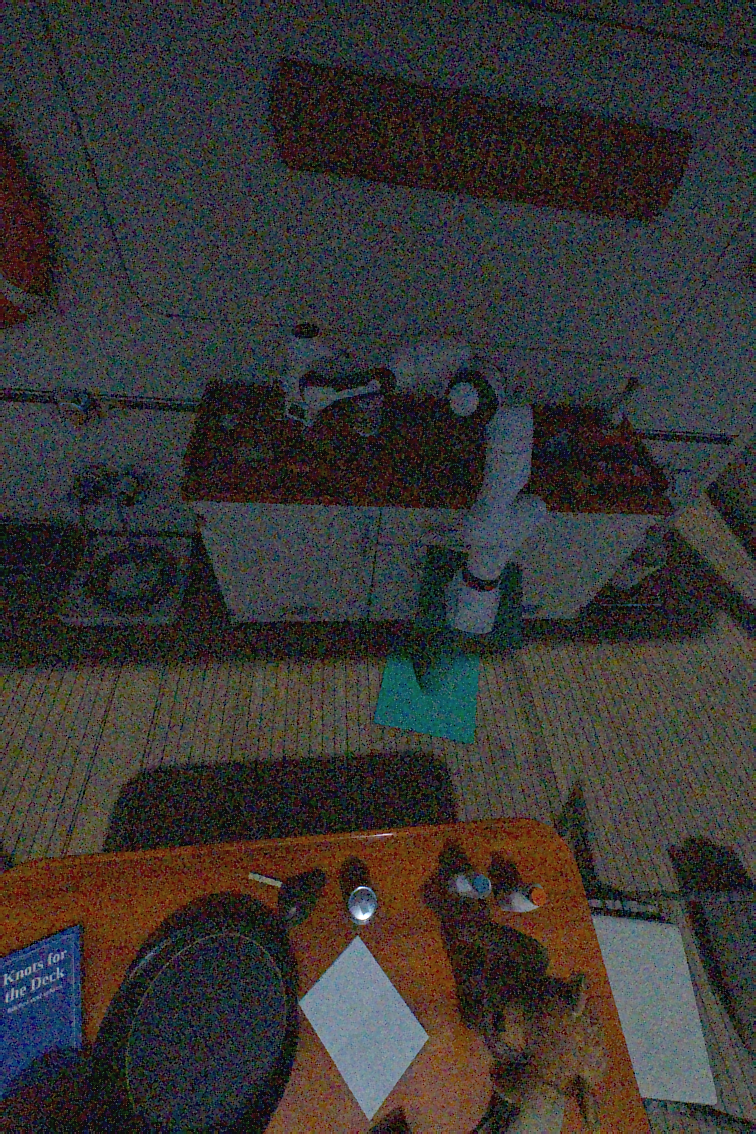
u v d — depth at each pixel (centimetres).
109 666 191.3
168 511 214.4
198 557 230.8
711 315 161.6
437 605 138.6
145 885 91.0
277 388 167.4
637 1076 100.6
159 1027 79.1
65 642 195.0
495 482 106.3
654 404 190.3
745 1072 141.3
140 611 204.6
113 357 154.5
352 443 159.3
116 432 177.9
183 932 83.2
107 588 207.7
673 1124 132.4
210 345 154.2
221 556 161.8
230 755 176.6
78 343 149.8
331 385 105.3
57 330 146.0
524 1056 58.7
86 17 96.3
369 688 200.9
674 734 207.2
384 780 178.7
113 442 181.4
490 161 119.9
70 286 136.4
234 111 109.5
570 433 163.6
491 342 161.7
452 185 123.5
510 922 95.3
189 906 89.9
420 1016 84.8
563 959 92.8
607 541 175.6
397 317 151.8
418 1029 82.7
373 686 201.7
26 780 162.6
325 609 197.1
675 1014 107.9
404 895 95.7
